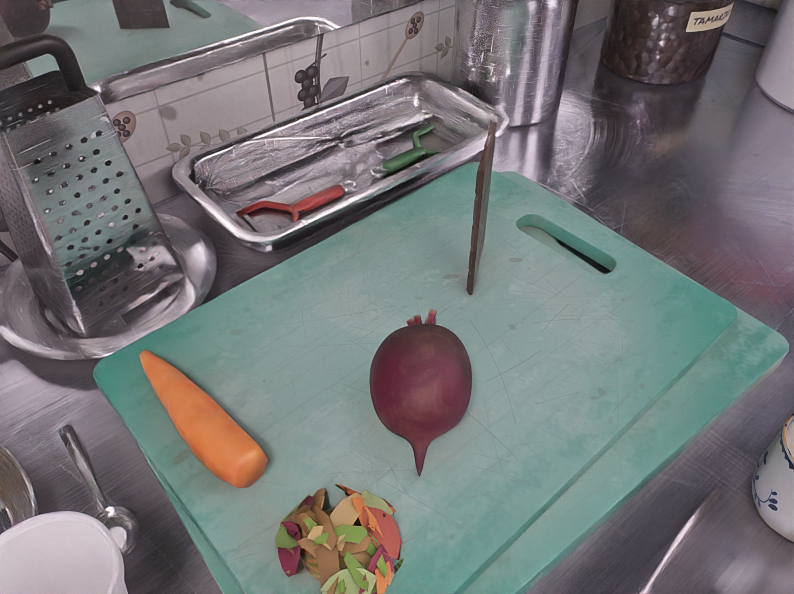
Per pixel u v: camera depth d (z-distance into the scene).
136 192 0.521
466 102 0.756
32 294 0.578
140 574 0.410
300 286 0.546
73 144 0.466
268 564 0.378
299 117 0.728
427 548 0.385
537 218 0.616
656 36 0.824
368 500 0.400
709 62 0.868
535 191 0.666
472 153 0.716
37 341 0.531
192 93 0.675
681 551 0.418
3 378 0.523
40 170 0.455
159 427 0.447
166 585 0.405
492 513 0.400
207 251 0.608
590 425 0.445
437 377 0.398
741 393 0.484
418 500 0.406
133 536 0.421
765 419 0.489
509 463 0.425
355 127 0.737
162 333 0.509
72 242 0.496
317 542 0.364
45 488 0.453
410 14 0.806
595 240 0.586
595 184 0.708
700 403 0.476
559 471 0.420
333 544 0.362
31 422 0.492
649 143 0.767
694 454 0.468
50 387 0.516
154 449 0.434
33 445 0.478
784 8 0.805
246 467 0.397
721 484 0.451
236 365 0.485
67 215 0.484
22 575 0.351
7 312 0.554
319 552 0.367
